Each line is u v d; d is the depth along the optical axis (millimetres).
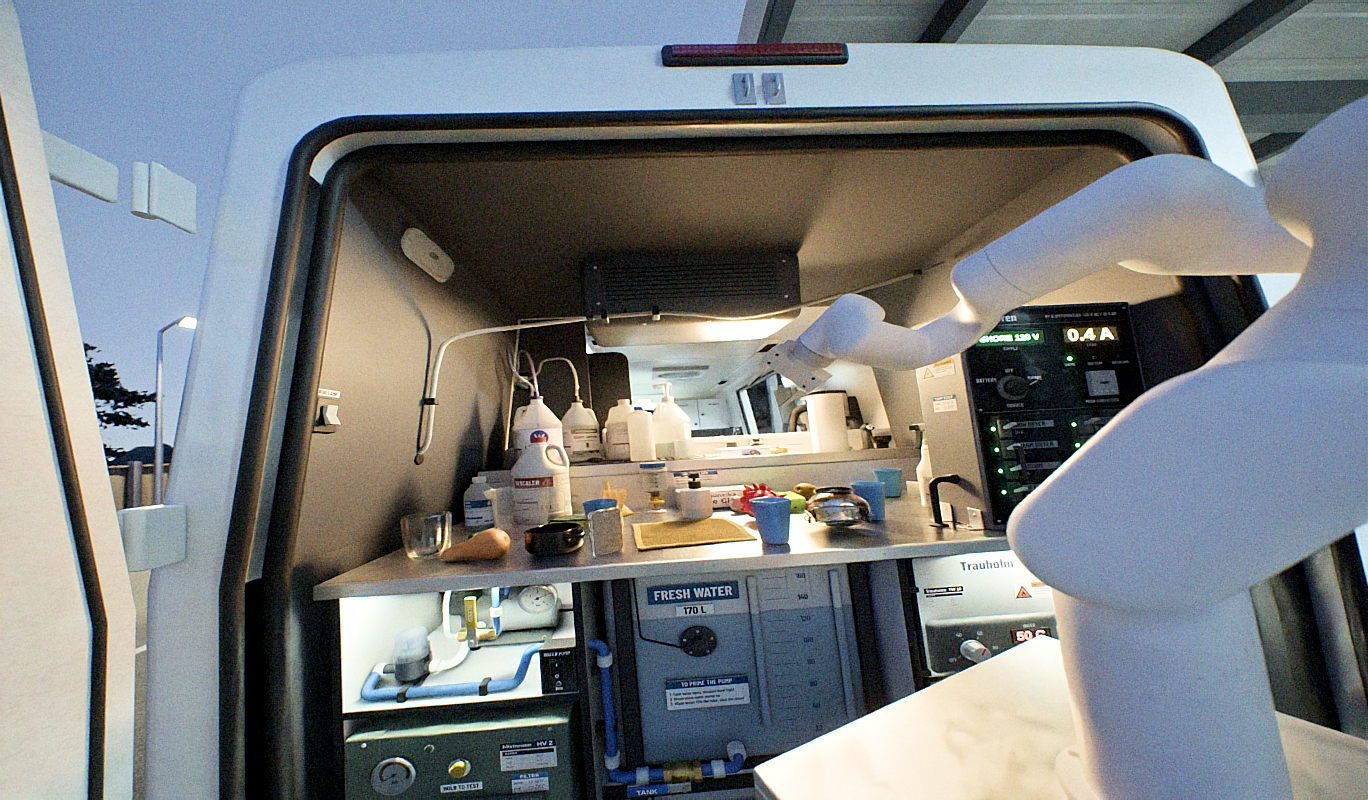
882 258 1253
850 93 652
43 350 414
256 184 598
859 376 1786
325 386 679
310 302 623
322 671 676
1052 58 673
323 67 619
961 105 640
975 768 334
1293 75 1634
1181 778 253
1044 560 251
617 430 1453
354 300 732
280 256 574
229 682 521
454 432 1152
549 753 628
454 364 1125
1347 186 209
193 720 528
